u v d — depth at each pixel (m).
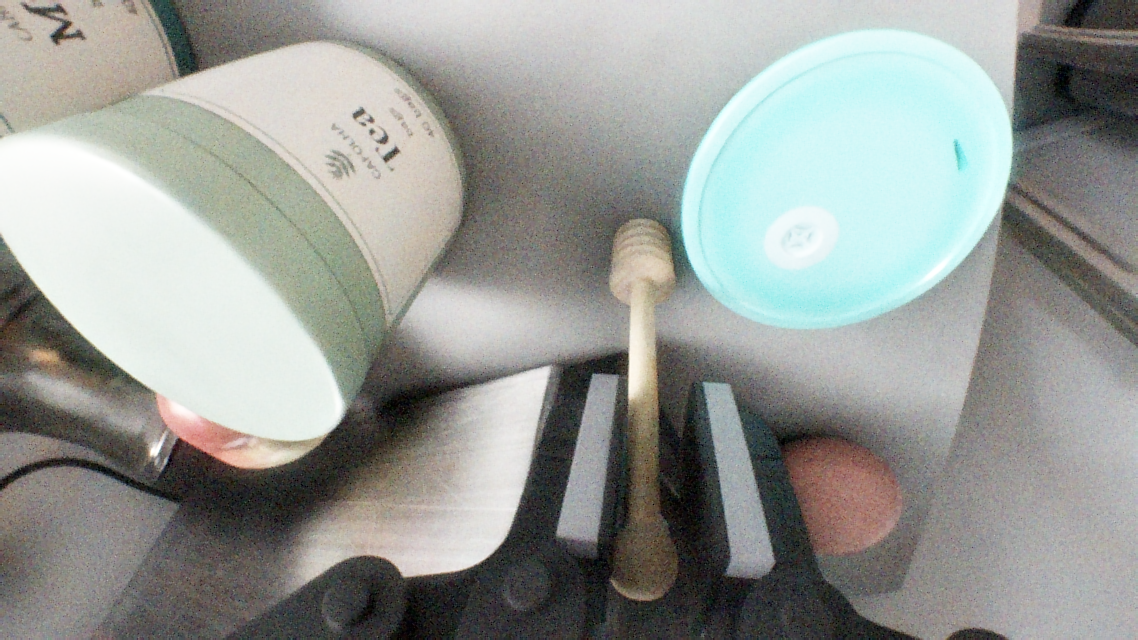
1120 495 0.337
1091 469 0.366
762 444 0.063
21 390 0.144
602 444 0.059
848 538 0.162
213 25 0.105
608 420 0.064
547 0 0.095
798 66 0.080
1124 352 0.416
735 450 0.057
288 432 0.096
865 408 0.185
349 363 0.078
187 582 0.187
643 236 0.125
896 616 0.387
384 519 0.151
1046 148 0.708
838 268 0.114
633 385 0.091
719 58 0.099
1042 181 0.662
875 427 0.195
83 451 0.268
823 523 0.165
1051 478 0.385
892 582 0.370
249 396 0.086
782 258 0.114
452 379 0.214
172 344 0.077
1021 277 0.569
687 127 0.113
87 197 0.051
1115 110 0.587
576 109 0.114
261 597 0.151
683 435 0.081
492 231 0.147
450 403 0.187
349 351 0.077
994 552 0.374
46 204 0.053
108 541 0.265
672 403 0.202
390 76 0.102
